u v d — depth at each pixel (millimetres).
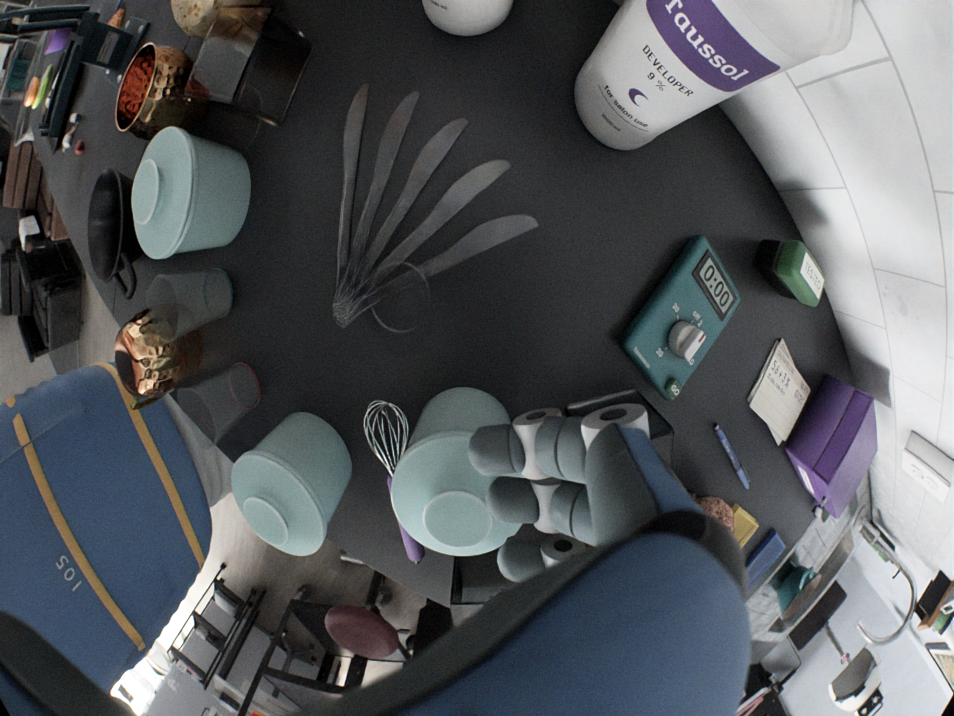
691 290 240
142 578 263
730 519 265
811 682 695
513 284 268
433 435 212
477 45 218
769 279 242
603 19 204
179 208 169
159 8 168
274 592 1727
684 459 307
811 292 193
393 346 283
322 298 274
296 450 247
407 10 208
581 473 115
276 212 255
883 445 245
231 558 1675
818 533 368
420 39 217
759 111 175
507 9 195
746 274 256
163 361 225
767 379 278
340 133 238
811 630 821
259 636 1887
